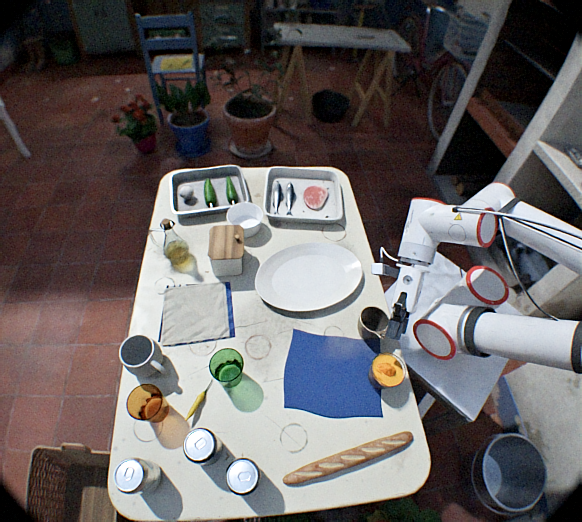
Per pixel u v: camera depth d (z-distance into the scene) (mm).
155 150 2390
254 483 542
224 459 656
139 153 2360
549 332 524
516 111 1749
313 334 838
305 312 878
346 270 961
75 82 3059
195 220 1055
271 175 1190
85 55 3258
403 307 697
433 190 2308
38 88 2991
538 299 1424
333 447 683
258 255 985
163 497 601
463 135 2054
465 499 1175
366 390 762
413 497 1182
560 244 554
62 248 1799
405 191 2278
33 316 1531
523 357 567
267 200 1109
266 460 660
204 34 3271
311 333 840
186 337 809
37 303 1576
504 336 594
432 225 660
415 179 2369
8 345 1427
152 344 706
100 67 3283
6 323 1492
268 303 888
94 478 1134
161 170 2255
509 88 1780
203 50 3426
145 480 537
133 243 1852
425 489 1200
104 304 1606
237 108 2279
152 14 3476
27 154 2274
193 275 927
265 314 867
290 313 873
